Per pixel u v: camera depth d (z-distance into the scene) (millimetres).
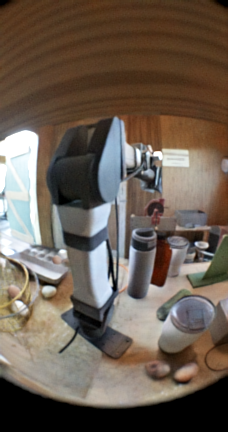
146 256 307
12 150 1920
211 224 1656
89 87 92
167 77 72
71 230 163
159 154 495
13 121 129
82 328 169
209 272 338
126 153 276
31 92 83
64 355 109
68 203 181
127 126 1821
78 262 168
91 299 170
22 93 80
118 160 180
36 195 1836
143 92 99
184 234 1760
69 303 293
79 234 158
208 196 1647
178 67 58
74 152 184
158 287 370
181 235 1771
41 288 333
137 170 338
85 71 70
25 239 1949
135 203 1882
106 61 61
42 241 1921
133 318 245
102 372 76
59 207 168
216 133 1530
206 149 1600
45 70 61
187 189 1714
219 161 1564
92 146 152
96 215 156
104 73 74
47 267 453
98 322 182
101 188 140
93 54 53
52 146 2095
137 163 325
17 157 1896
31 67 53
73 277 181
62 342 147
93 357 117
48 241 2085
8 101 84
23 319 164
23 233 1977
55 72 66
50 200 2171
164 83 81
